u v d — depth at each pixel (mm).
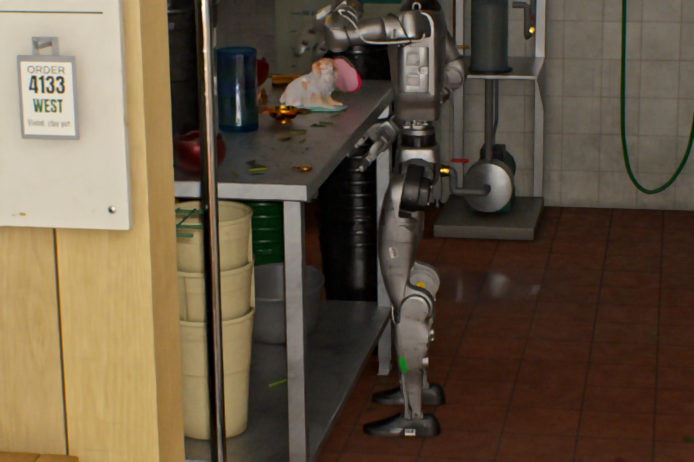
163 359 2215
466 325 5619
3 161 2123
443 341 5467
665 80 6887
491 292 5963
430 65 4490
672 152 6955
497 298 5896
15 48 2084
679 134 6932
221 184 3839
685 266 6236
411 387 4677
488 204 6706
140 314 2166
